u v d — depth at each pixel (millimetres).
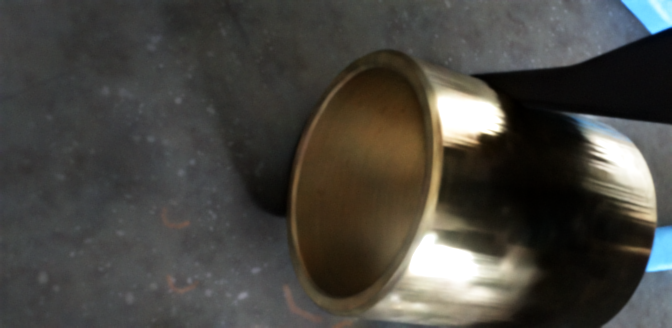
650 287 214
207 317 137
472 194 122
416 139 158
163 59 137
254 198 145
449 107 123
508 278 131
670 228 209
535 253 132
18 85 122
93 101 129
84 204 126
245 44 147
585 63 127
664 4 218
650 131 222
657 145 224
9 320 118
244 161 145
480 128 125
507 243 127
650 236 148
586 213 137
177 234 135
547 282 136
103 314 126
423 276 122
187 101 139
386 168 158
